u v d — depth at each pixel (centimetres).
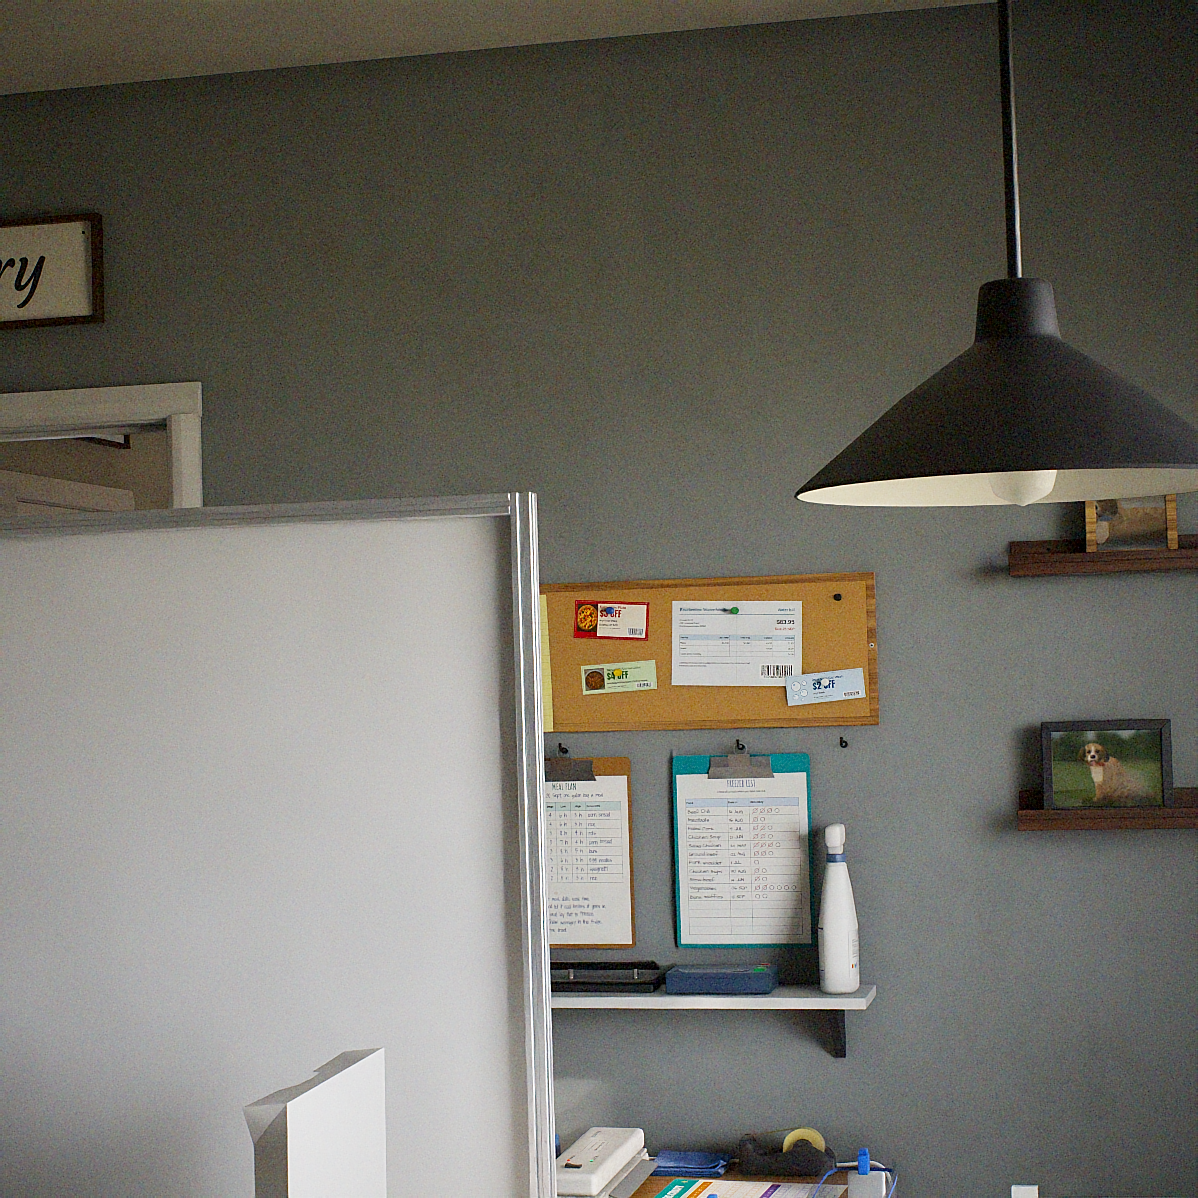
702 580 376.4
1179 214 361.6
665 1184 357.2
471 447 387.1
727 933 374.1
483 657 321.3
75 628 335.0
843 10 371.3
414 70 391.0
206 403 398.2
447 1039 321.2
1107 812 352.3
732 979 362.5
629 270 381.6
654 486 379.8
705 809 375.4
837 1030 363.4
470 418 387.3
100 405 400.8
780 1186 353.4
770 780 373.0
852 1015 370.4
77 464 577.6
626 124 382.3
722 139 378.5
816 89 375.2
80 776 334.3
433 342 389.1
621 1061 378.8
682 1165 362.7
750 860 373.5
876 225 372.4
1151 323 362.2
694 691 376.1
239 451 396.6
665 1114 377.0
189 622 331.1
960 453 175.4
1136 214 363.1
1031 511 365.8
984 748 366.6
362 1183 289.2
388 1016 323.2
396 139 391.4
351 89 393.5
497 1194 319.1
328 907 325.5
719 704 375.1
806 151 375.3
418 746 323.1
